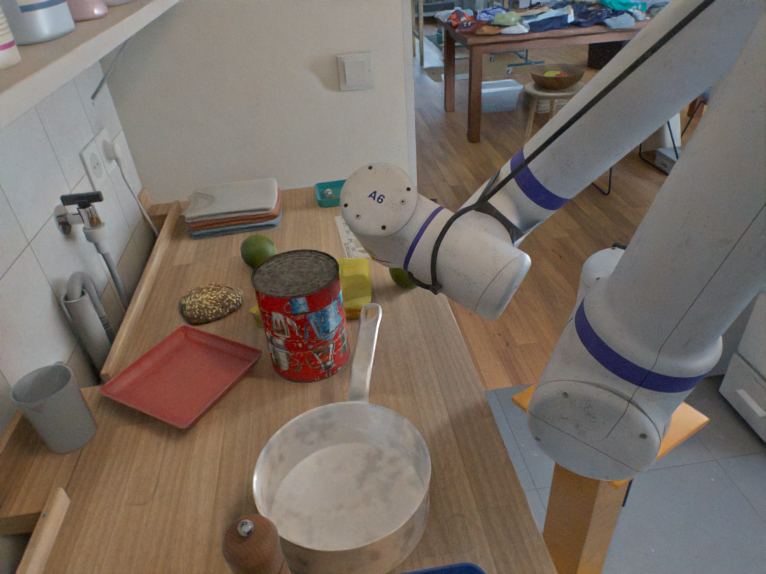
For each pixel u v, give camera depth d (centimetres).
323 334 81.9
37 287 87.1
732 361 189.3
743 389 185.7
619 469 66.9
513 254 68.7
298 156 143.1
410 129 143.2
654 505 165.9
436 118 482.0
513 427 193.9
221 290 101.6
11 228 82.2
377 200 67.7
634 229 302.2
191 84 129.8
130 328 97.1
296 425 69.6
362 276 105.8
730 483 170.4
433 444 74.4
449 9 880.2
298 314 78.2
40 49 55.6
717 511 163.1
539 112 475.2
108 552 64.4
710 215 49.0
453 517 65.4
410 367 87.2
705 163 48.4
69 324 95.6
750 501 165.0
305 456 72.9
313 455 73.3
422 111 501.0
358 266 108.3
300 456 72.2
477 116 414.7
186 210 128.4
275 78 131.6
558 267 275.9
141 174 140.0
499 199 76.1
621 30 396.7
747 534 156.7
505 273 67.3
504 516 65.1
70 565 63.4
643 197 333.1
